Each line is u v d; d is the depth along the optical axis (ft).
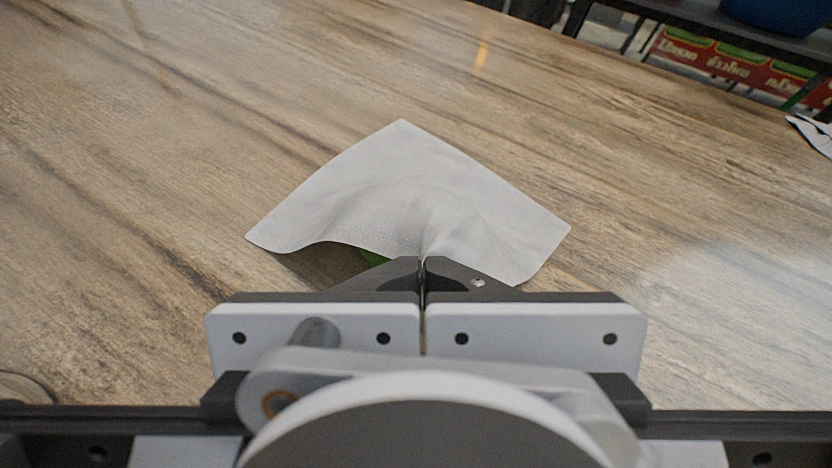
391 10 1.765
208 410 0.187
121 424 0.191
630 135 1.264
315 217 0.719
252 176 0.835
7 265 0.602
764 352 0.722
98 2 1.324
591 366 0.205
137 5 1.358
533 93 1.374
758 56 6.886
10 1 1.225
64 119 0.867
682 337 0.715
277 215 0.760
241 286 0.642
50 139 0.815
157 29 1.253
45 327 0.546
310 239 0.611
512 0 2.344
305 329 0.185
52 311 0.563
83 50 1.088
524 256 0.764
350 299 0.218
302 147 0.936
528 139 1.138
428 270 0.378
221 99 1.026
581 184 1.017
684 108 1.503
